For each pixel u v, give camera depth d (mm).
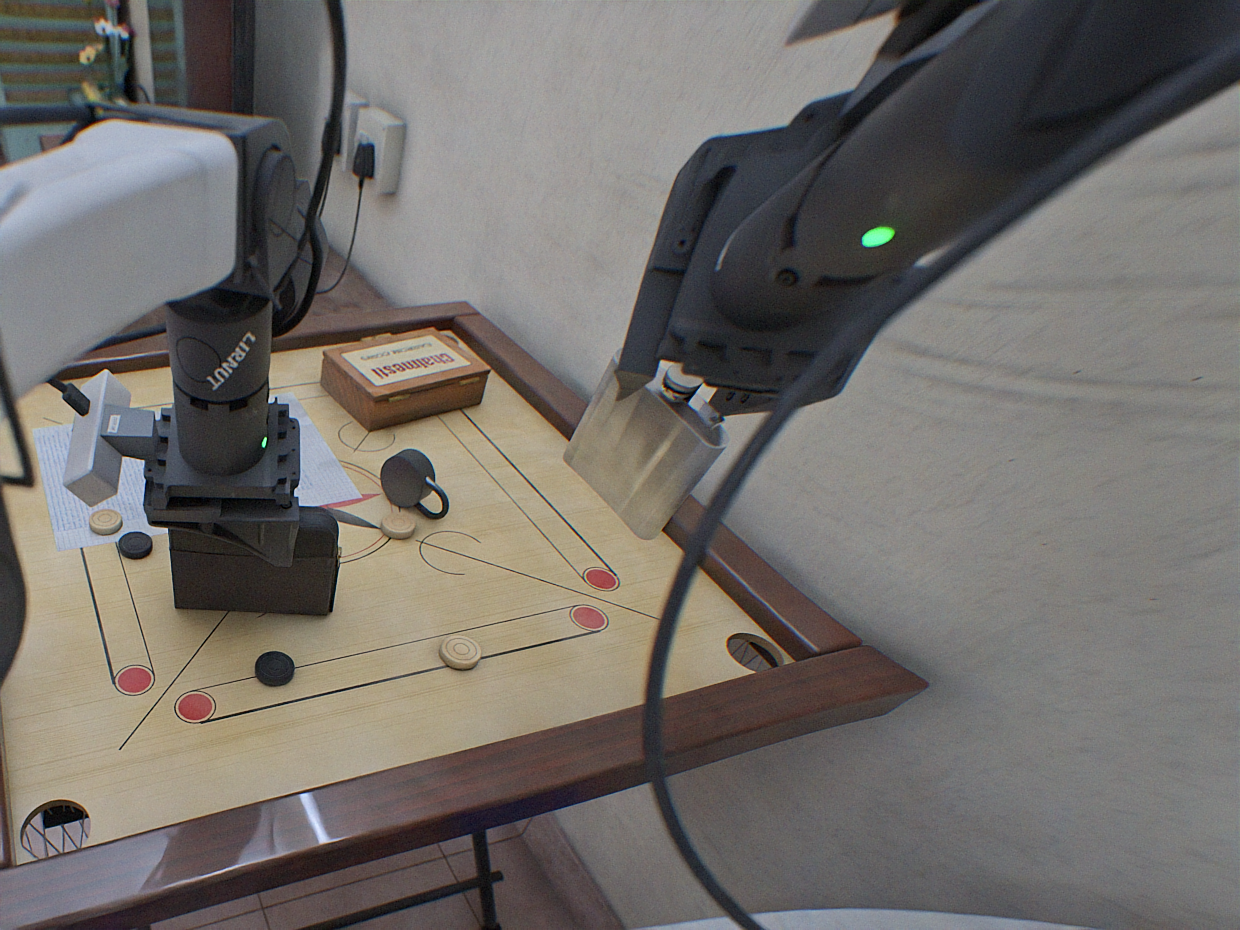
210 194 278
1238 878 510
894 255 284
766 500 642
